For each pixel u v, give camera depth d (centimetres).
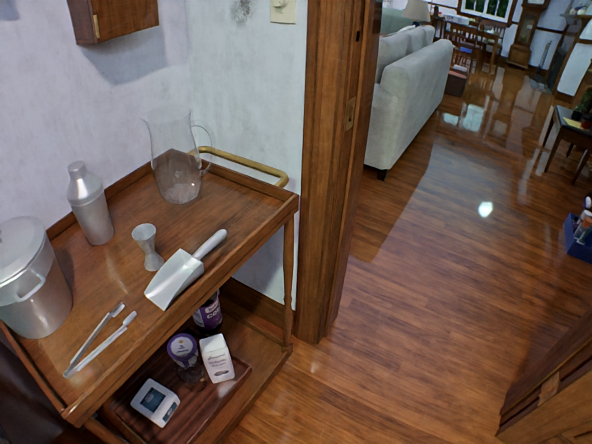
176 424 102.1
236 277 148.7
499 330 144.5
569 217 198.4
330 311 133.1
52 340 52.5
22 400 47.3
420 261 180.1
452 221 206.3
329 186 92.5
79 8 55.3
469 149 284.6
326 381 129.5
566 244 189.1
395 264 178.4
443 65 280.5
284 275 98.8
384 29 457.1
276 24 74.6
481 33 512.4
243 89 91.2
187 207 83.0
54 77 61.9
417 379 128.8
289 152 95.1
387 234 196.2
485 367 130.3
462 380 126.7
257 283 141.9
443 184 238.2
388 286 167.1
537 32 586.1
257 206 83.7
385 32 458.2
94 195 64.7
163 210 82.1
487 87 458.6
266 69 83.7
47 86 61.4
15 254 44.4
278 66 81.4
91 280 64.3
